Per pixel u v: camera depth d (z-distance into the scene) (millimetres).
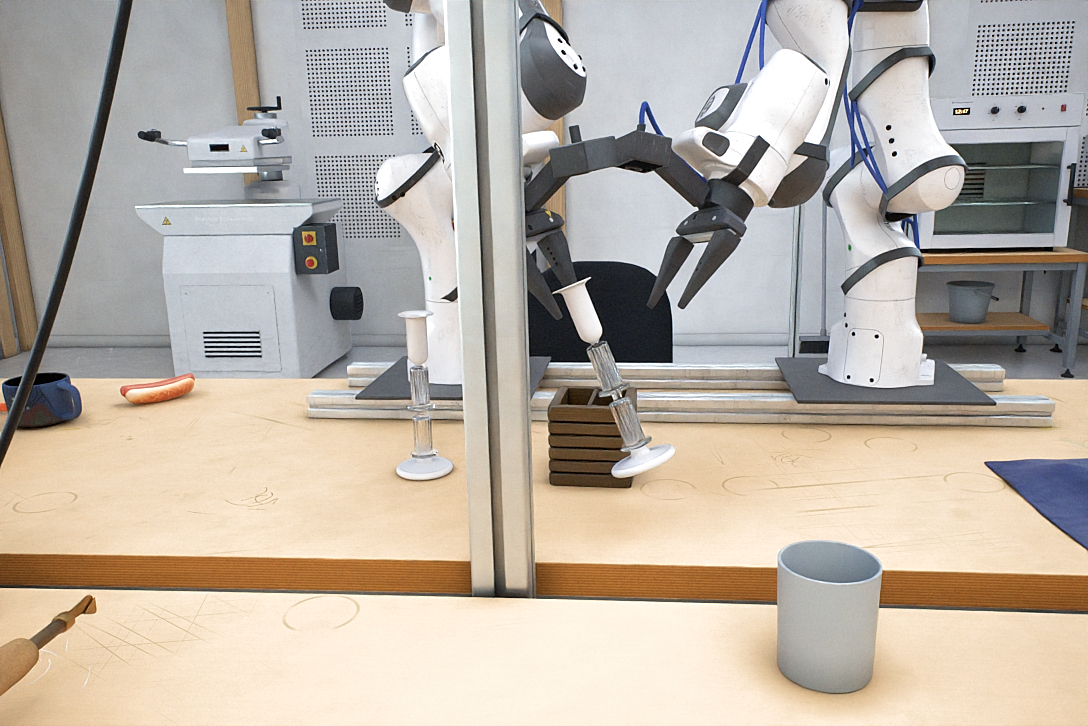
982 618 863
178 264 4537
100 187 5623
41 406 1517
